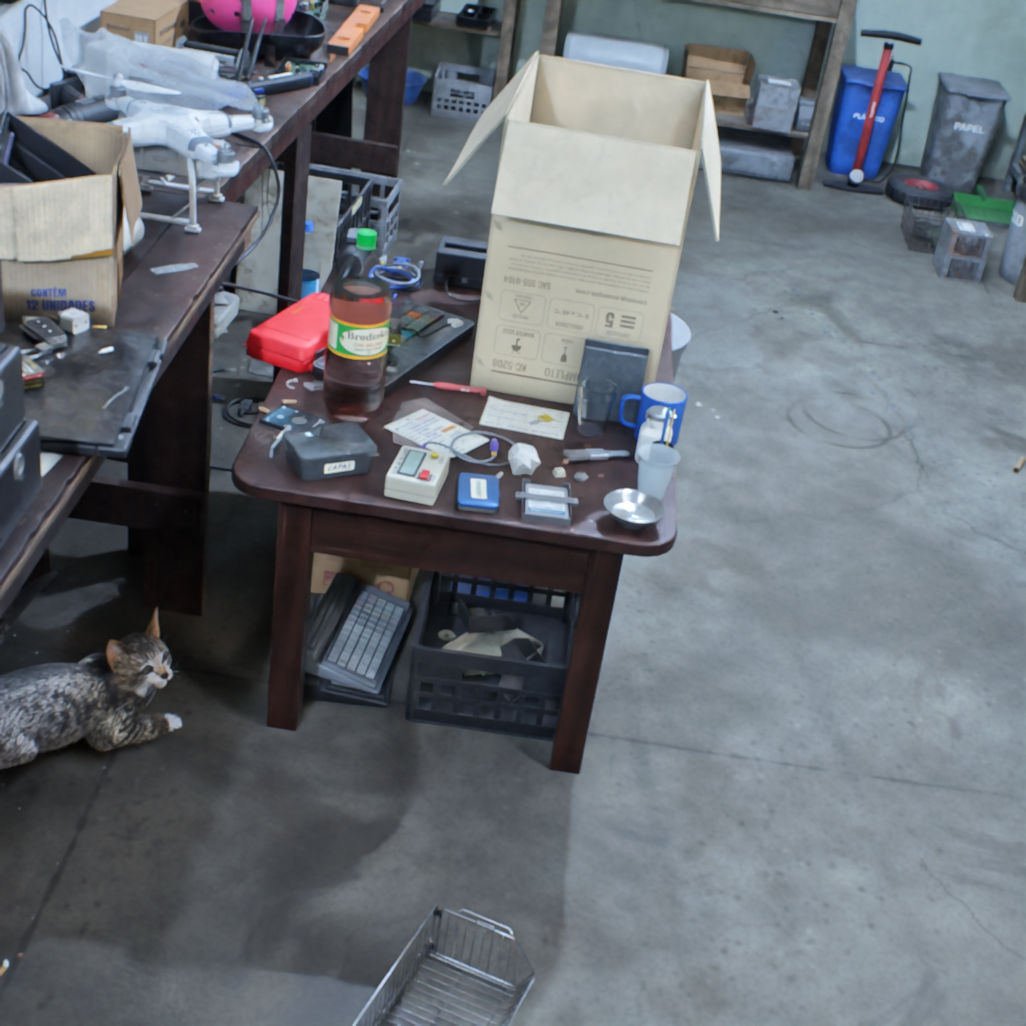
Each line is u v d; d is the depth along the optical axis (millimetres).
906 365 4490
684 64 5897
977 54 6064
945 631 3265
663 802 2665
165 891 2334
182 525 2819
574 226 2455
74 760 2558
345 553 2503
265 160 3051
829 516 3636
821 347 4522
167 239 2452
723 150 5829
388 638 2876
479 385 2737
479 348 2699
